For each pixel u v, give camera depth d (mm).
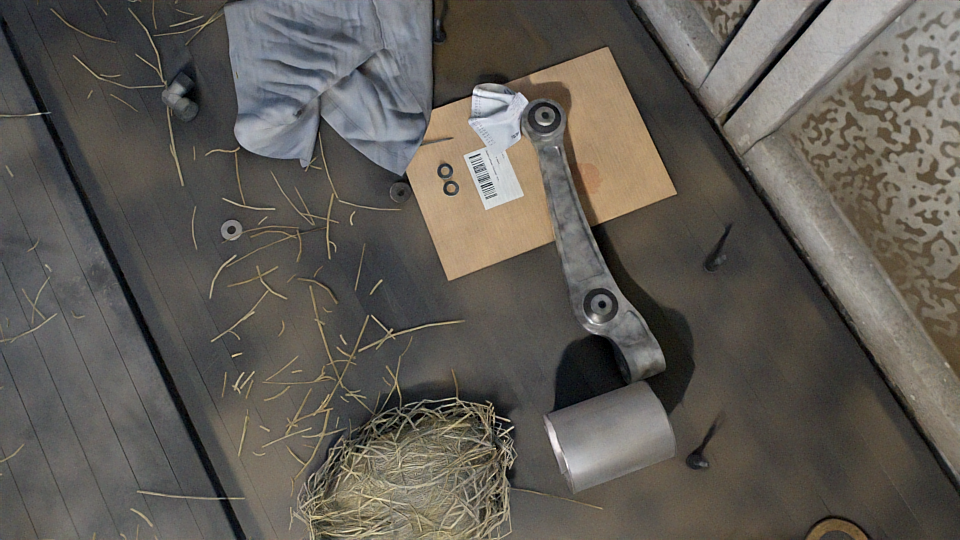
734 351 793
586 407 691
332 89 852
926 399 754
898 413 779
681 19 835
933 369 748
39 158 846
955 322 696
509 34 876
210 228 827
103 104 859
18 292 812
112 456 773
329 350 796
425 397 785
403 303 807
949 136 590
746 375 788
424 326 797
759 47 713
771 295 806
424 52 849
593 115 848
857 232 767
